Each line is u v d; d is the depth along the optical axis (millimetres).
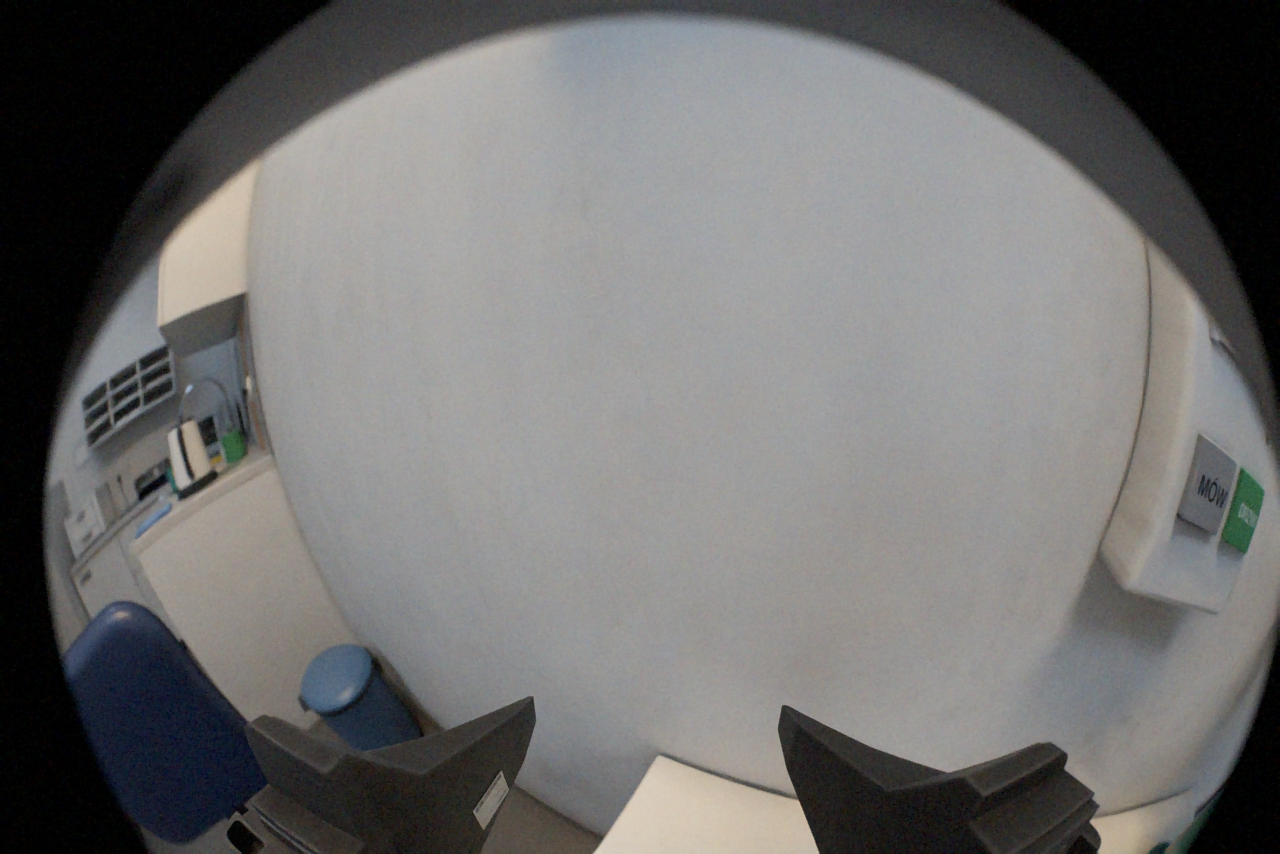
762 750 229
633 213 115
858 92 58
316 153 161
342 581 694
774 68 63
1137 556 58
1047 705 117
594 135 101
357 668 727
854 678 167
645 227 117
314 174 176
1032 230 57
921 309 92
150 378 566
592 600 228
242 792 193
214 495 535
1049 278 62
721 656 201
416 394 223
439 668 516
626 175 108
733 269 113
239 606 625
